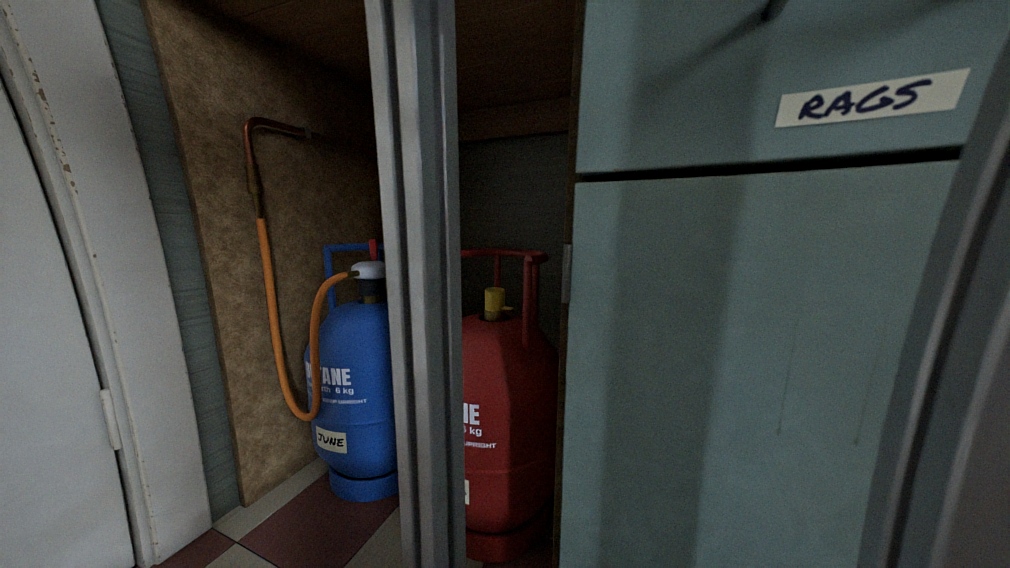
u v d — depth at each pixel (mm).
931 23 178
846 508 228
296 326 660
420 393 234
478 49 588
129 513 510
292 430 674
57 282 427
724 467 252
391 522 580
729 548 262
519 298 971
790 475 236
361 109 759
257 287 590
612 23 229
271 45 584
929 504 121
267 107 583
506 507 471
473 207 978
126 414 478
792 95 200
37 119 402
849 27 188
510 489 467
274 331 600
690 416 255
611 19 229
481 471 457
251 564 519
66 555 464
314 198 672
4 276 399
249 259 575
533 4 472
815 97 197
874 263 200
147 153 474
